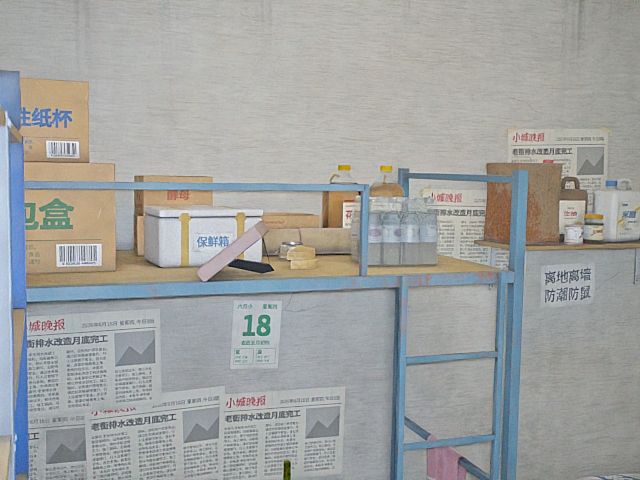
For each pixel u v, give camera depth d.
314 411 3.261
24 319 1.836
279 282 2.211
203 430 3.108
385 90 3.237
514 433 2.528
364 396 3.335
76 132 2.313
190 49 2.954
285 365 3.201
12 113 1.661
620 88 3.632
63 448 2.932
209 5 2.963
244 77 3.033
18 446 1.955
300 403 3.237
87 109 2.320
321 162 3.172
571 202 3.411
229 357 3.117
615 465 3.828
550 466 3.697
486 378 3.533
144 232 2.571
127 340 2.973
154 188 2.077
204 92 2.986
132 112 2.904
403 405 2.357
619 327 3.759
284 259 2.631
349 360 3.296
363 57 3.191
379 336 3.333
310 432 3.264
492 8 3.370
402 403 2.355
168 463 3.072
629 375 3.806
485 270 2.490
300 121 3.126
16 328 1.682
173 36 2.928
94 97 2.854
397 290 3.292
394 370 3.332
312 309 3.218
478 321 3.492
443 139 3.349
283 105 3.096
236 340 3.117
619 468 3.838
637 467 3.875
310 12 3.098
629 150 3.683
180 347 3.047
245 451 3.175
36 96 2.255
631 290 3.763
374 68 3.212
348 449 3.333
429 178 3.018
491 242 3.330
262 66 3.053
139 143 2.922
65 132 2.299
